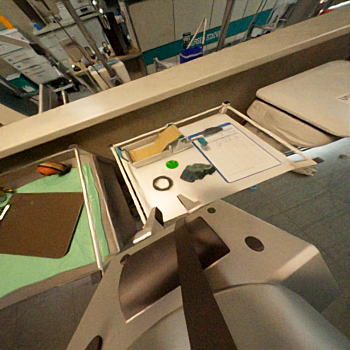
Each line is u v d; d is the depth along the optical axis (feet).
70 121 1.007
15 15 5.213
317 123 1.084
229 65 1.063
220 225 0.173
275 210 3.115
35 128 1.034
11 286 0.760
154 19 3.148
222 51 1.206
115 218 1.023
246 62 1.060
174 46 3.894
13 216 0.986
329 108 1.090
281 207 3.127
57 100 1.940
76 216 0.896
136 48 3.780
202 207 0.271
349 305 2.227
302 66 1.517
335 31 1.106
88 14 5.293
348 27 1.118
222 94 1.443
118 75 1.652
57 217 0.917
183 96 1.237
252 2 3.580
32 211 0.979
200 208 0.270
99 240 0.813
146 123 1.420
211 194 1.035
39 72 6.367
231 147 1.210
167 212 1.017
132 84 1.153
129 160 1.165
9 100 1.262
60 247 0.809
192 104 1.409
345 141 3.715
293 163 1.031
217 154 1.195
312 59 1.460
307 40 1.085
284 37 1.159
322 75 1.310
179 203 1.038
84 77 4.273
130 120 1.275
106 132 1.309
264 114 1.469
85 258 0.774
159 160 1.282
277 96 1.270
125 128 1.364
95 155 1.278
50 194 1.031
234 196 3.422
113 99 1.074
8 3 4.914
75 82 8.332
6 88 1.344
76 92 7.901
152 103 1.094
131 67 4.532
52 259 0.801
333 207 2.967
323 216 2.911
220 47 1.454
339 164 3.422
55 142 1.174
